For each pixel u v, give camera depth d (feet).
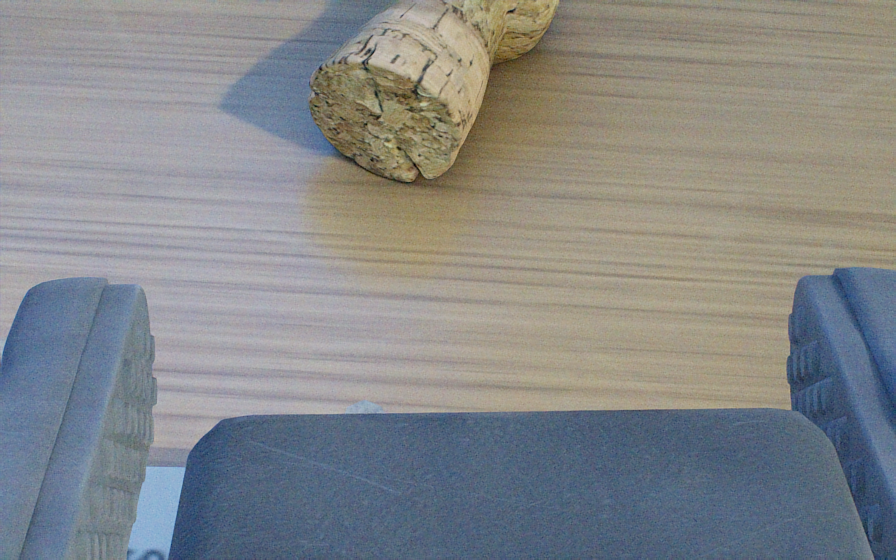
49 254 1.123
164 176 1.156
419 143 1.140
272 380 1.091
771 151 1.196
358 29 1.147
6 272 1.115
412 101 1.123
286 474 0.396
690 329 1.126
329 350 1.103
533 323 1.121
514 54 1.195
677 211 1.168
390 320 1.116
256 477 0.395
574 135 1.192
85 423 0.684
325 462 0.400
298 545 0.374
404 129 1.137
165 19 1.217
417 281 1.130
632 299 1.134
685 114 1.206
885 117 1.216
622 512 0.382
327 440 0.408
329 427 0.413
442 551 0.371
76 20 1.212
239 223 1.143
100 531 0.676
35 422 0.676
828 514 0.382
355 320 1.114
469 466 0.398
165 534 1.036
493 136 1.187
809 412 0.754
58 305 0.760
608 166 1.181
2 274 1.114
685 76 1.221
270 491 0.391
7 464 0.654
